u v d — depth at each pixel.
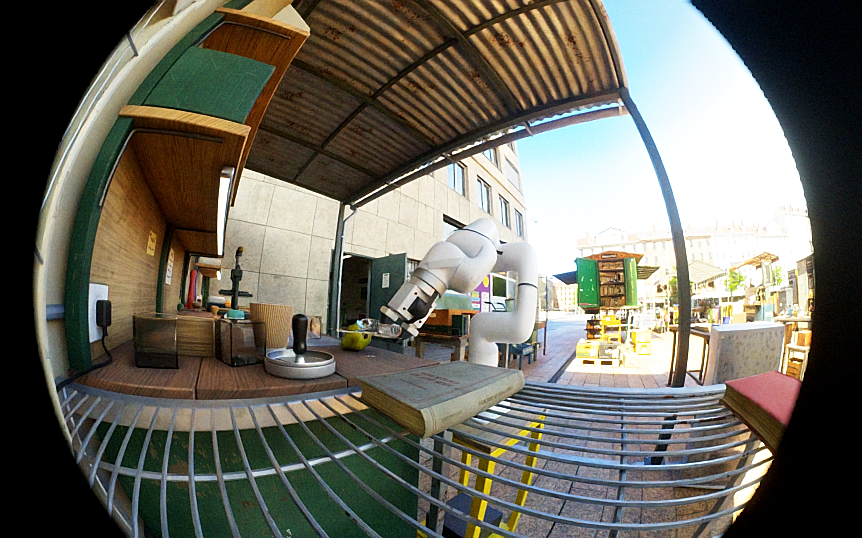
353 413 0.368
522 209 13.639
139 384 0.119
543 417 0.572
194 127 0.173
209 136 0.200
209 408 0.156
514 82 1.313
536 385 0.325
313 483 0.287
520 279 0.568
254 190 3.464
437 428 0.188
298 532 0.232
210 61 0.145
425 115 1.812
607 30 0.516
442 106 1.684
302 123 1.832
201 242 0.712
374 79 1.402
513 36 0.892
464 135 1.909
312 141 2.124
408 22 0.882
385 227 5.780
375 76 1.359
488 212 10.349
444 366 0.353
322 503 0.287
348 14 0.771
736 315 0.729
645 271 5.261
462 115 1.783
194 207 0.407
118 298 0.184
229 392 0.214
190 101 0.149
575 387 0.290
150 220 0.310
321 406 0.255
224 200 0.369
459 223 8.425
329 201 4.661
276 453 0.257
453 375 0.301
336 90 1.484
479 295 9.427
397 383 0.260
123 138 0.081
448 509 0.094
